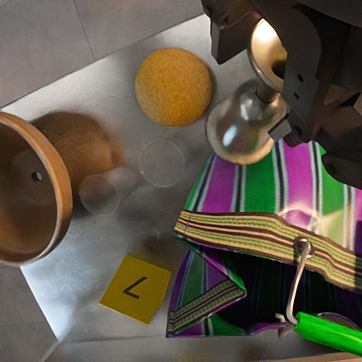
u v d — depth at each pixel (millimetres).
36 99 592
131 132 566
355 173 95
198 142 543
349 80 72
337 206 279
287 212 258
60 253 685
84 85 561
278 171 281
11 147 608
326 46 60
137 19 1343
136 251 634
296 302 451
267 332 583
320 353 493
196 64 460
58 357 713
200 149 545
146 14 1328
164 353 620
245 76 495
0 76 1580
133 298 579
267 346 549
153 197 591
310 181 280
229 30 130
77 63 1463
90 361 665
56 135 604
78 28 1414
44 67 1508
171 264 624
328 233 265
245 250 232
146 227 613
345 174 102
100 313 708
